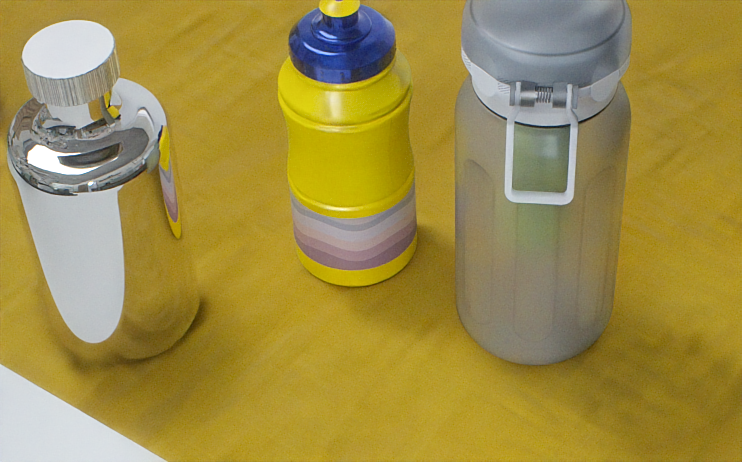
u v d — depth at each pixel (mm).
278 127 1050
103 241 840
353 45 841
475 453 884
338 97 853
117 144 819
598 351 926
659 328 936
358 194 900
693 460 877
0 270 979
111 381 922
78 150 815
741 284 955
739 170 1015
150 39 1111
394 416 901
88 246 842
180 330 921
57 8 1138
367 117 857
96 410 910
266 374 922
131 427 902
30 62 788
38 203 825
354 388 914
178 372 925
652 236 981
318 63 840
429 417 900
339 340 936
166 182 844
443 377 917
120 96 839
